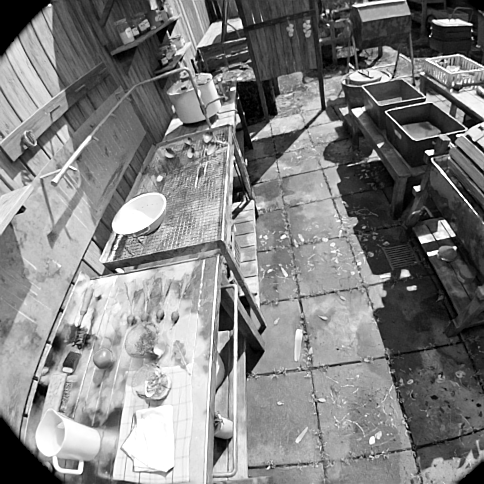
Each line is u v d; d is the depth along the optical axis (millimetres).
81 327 918
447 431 1134
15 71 886
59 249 1021
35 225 927
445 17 4130
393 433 1198
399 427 1208
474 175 1136
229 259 1214
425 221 1815
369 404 1313
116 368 818
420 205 1656
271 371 1546
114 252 1291
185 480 575
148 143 1960
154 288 1006
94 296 1049
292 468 1202
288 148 3107
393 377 1372
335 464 1173
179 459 612
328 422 1305
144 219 1331
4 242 791
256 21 2789
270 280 1966
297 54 3060
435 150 1402
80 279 1064
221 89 2273
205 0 5554
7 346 725
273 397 1448
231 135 1812
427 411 1219
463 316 1276
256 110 3735
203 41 3978
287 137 3283
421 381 1318
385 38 3184
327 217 2247
